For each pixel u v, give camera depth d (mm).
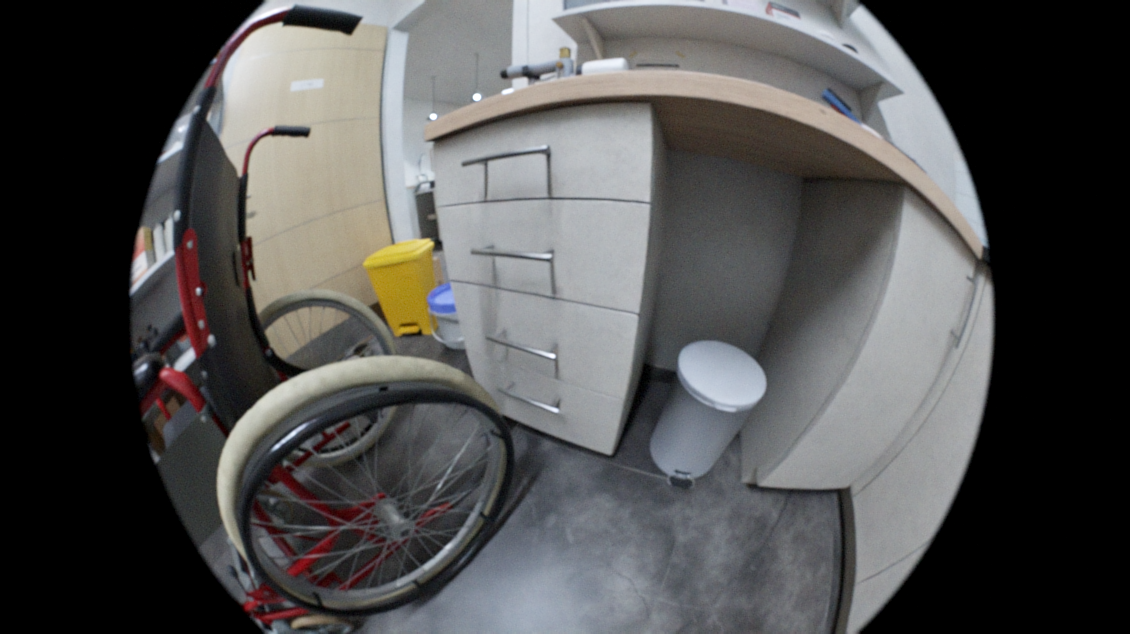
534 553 441
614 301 405
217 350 89
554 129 310
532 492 602
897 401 165
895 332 157
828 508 317
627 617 268
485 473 495
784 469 381
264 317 318
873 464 222
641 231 334
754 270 645
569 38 501
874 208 163
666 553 409
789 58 231
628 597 318
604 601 316
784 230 540
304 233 768
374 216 1142
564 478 643
